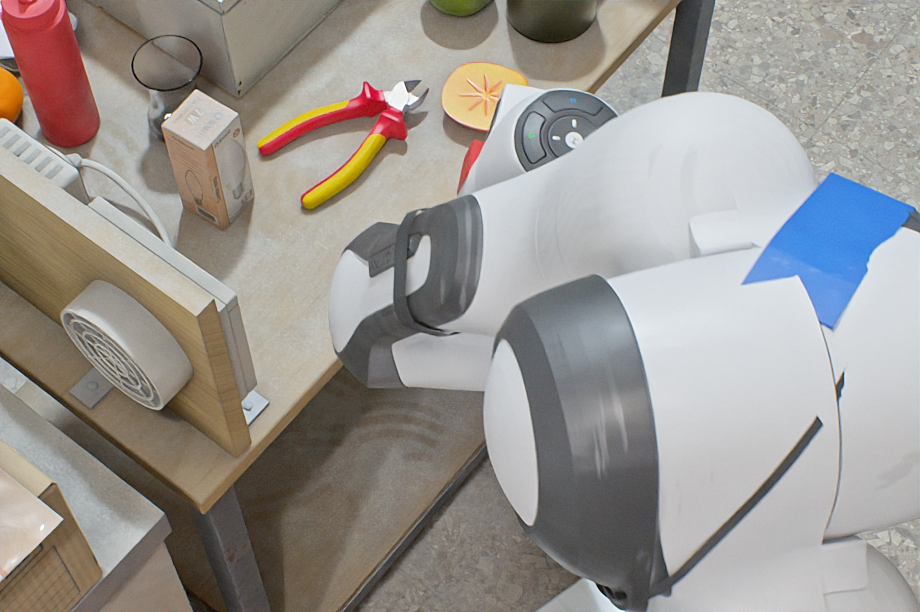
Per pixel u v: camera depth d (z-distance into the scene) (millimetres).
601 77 1477
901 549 2042
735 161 632
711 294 565
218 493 1279
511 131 939
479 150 1063
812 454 551
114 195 1412
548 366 552
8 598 1085
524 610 2008
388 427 1914
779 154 640
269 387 1314
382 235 938
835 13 2488
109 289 1162
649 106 659
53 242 1185
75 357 1331
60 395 1314
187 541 1844
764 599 585
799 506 561
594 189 655
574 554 569
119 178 1389
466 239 780
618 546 560
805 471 553
